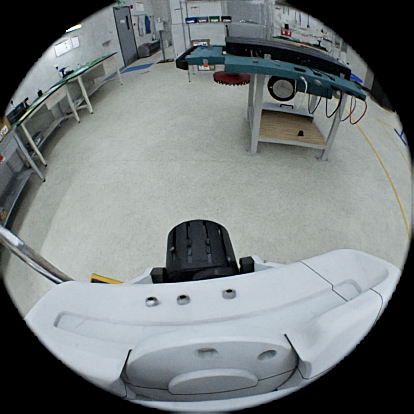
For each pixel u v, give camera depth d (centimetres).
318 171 144.0
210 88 248.2
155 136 184.8
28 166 187.1
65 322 5.9
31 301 89.3
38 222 134.7
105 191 148.1
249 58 94.5
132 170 159.1
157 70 339.8
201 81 269.2
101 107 254.8
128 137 189.7
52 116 225.2
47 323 5.1
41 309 6.0
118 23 299.0
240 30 290.1
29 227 131.9
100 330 6.0
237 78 125.5
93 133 207.3
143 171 157.0
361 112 219.4
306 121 158.3
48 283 101.0
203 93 238.2
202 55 105.8
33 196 155.9
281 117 161.8
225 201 133.7
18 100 139.7
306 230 115.1
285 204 128.3
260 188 137.9
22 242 26.0
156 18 468.7
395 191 122.8
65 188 155.9
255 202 131.4
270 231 117.8
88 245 120.1
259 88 111.8
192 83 266.0
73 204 143.2
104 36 276.5
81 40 215.9
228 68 87.4
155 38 517.2
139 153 171.5
